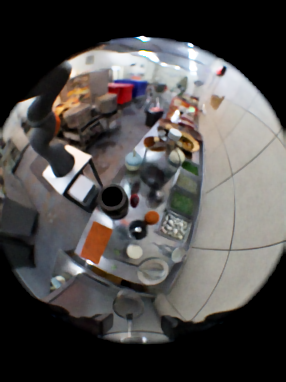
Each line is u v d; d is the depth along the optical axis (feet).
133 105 9.061
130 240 1.373
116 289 1.008
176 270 1.122
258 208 0.438
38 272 1.704
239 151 0.891
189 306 0.438
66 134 3.844
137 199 1.484
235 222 0.706
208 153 2.023
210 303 0.283
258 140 0.456
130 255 1.117
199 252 1.037
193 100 4.314
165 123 2.634
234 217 0.755
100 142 5.737
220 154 1.454
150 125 6.924
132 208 1.570
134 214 1.538
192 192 1.747
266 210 0.325
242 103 0.554
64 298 0.274
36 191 3.685
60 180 1.875
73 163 2.046
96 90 3.304
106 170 4.999
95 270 2.094
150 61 9.345
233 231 0.681
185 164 2.019
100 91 3.624
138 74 12.730
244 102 0.480
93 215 1.419
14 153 2.694
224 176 1.199
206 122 2.661
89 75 1.895
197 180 1.816
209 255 0.832
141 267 1.176
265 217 0.316
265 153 0.369
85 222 3.848
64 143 4.974
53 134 1.103
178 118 3.296
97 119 4.386
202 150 2.269
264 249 0.187
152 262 1.235
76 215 3.870
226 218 0.880
